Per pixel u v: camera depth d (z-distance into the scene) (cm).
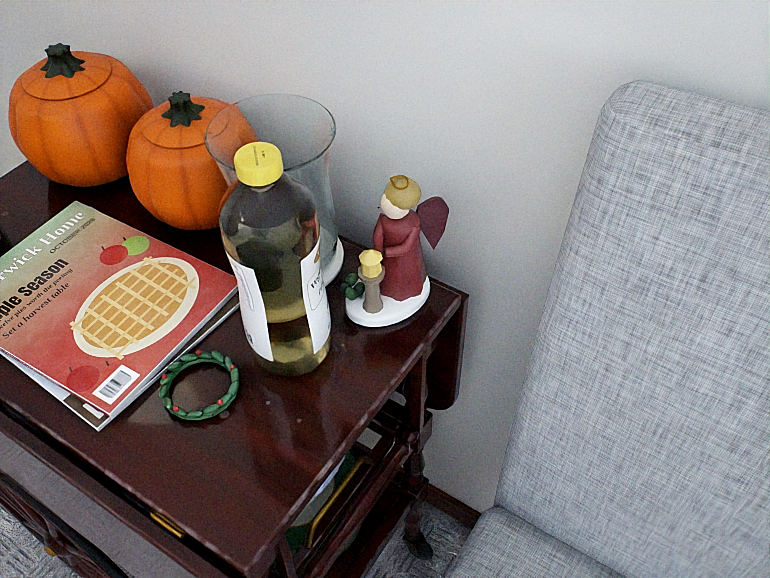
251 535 65.7
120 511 69.5
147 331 79.6
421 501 119.8
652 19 59.5
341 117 87.9
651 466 72.7
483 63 71.5
